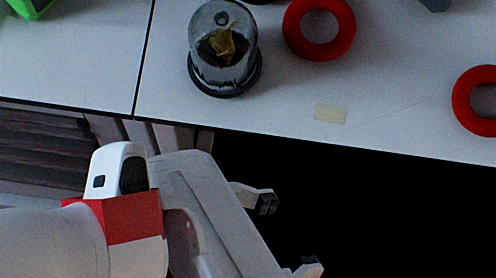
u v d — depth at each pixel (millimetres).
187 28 1192
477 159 1150
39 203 2003
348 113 1164
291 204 1480
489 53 1185
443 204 1480
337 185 1487
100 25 1193
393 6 1200
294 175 1491
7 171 1713
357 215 1475
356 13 1198
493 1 1202
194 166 902
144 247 779
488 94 1171
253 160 1498
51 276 740
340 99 1169
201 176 894
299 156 1499
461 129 1160
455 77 1177
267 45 1186
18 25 1192
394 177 1490
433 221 1473
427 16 1197
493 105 1168
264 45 1186
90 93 1170
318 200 1481
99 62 1180
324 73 1177
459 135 1158
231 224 856
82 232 764
